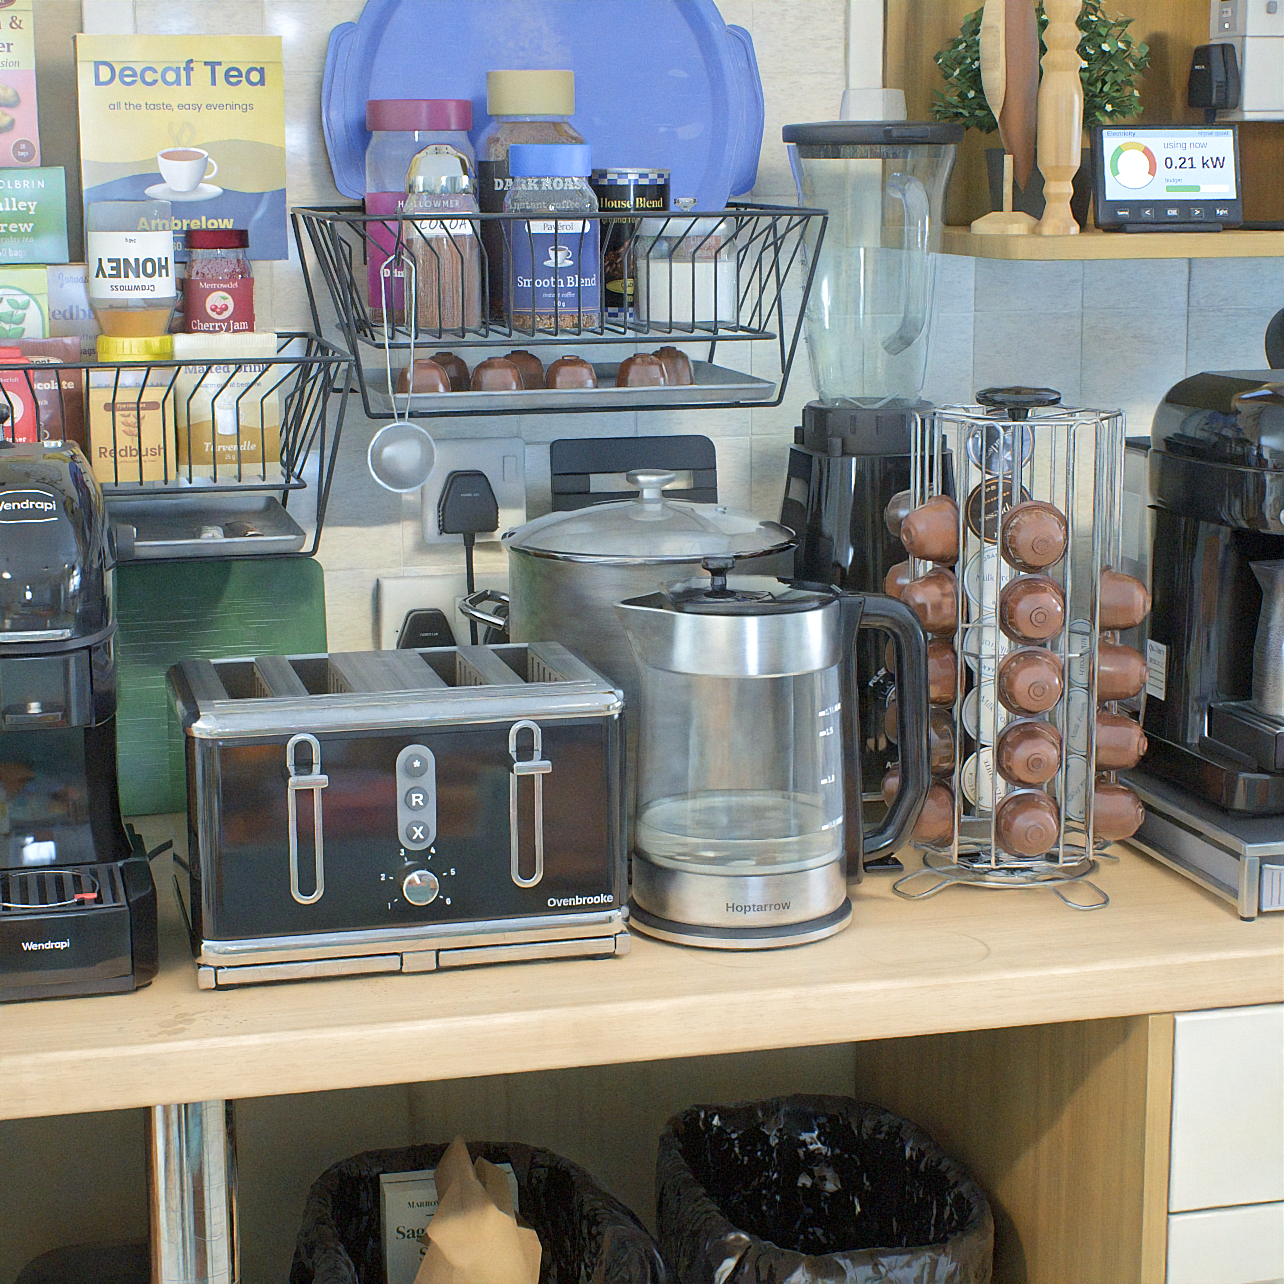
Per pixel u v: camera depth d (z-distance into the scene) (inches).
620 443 86.62
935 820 73.13
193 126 77.66
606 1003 64.94
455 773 66.10
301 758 65.04
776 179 86.81
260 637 84.35
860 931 70.81
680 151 85.01
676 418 87.43
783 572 77.09
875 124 77.86
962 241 80.62
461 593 85.61
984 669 77.46
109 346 75.78
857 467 79.92
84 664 64.44
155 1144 65.37
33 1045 62.10
